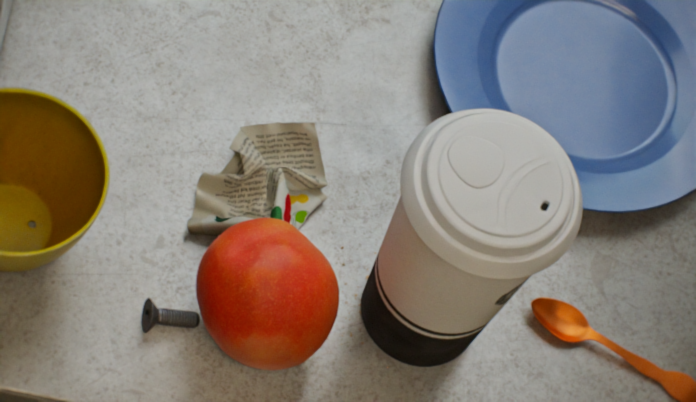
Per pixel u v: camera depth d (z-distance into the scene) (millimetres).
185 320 1143
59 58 1210
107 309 1145
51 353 1127
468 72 1249
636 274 1229
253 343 1098
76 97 1201
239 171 1187
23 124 1136
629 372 1199
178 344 1145
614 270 1227
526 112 1257
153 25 1233
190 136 1205
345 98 1240
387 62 1258
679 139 1263
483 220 1023
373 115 1239
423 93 1253
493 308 1094
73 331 1135
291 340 1101
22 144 1146
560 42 1285
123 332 1141
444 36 1252
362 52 1257
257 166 1179
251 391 1142
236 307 1093
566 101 1267
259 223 1117
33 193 1162
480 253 1025
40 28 1216
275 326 1093
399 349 1154
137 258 1163
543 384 1183
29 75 1200
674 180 1244
